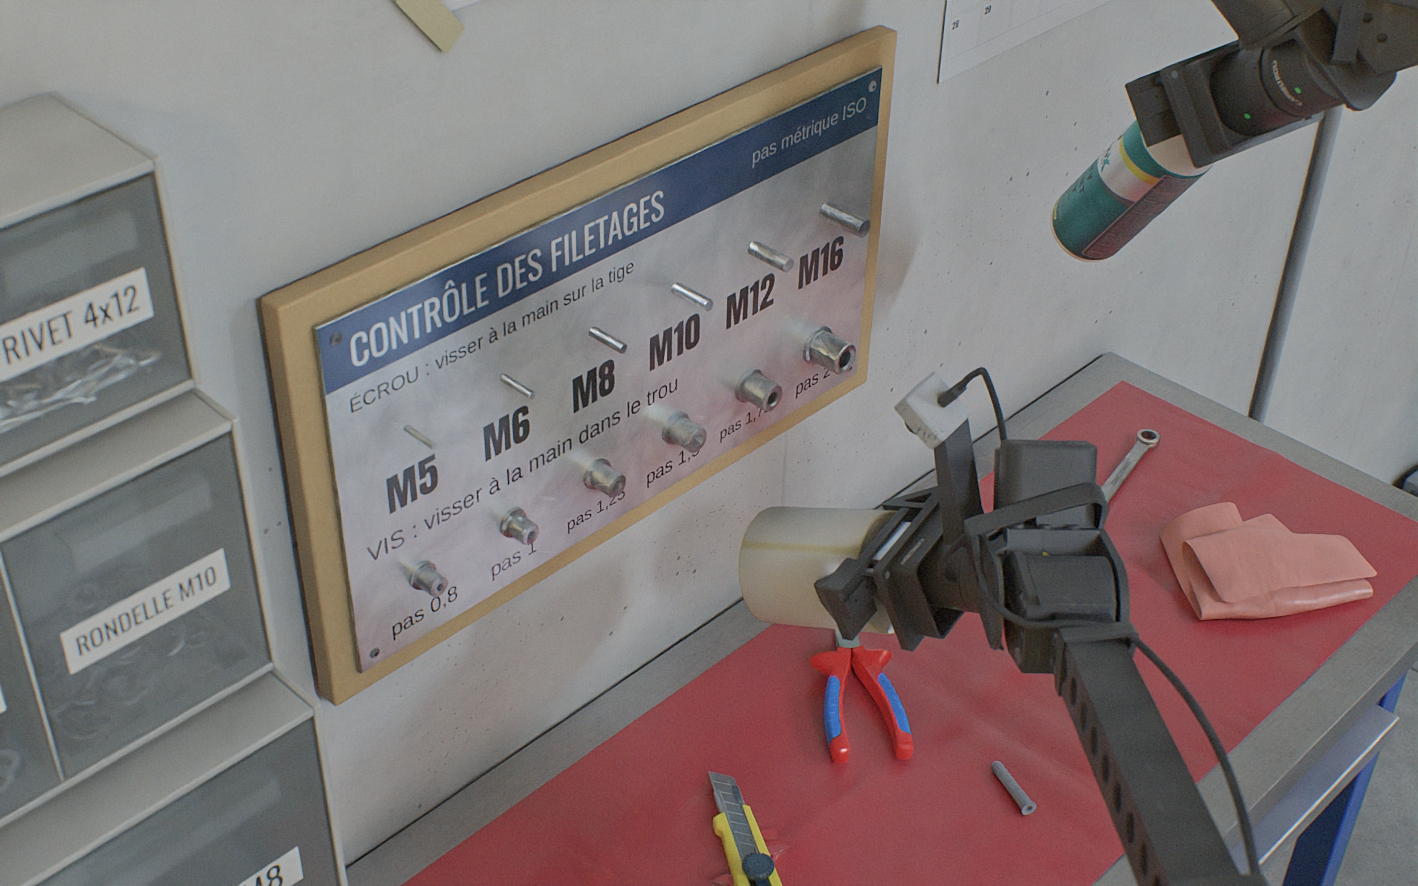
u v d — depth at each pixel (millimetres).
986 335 1669
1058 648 999
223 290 1006
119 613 879
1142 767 859
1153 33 1646
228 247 996
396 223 1078
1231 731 1431
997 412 1154
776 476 1513
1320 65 1093
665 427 1309
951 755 1406
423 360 1100
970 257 1585
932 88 1426
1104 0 1553
